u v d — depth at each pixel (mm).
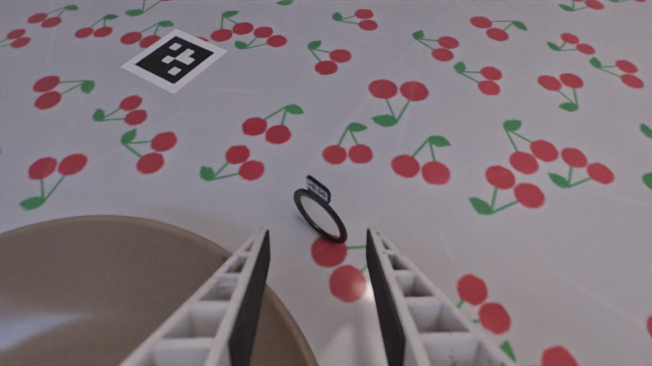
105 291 173
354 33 323
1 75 290
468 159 243
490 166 240
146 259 171
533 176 236
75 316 171
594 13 348
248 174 235
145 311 171
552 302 189
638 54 312
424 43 316
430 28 329
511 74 294
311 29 326
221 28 326
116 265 172
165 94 277
